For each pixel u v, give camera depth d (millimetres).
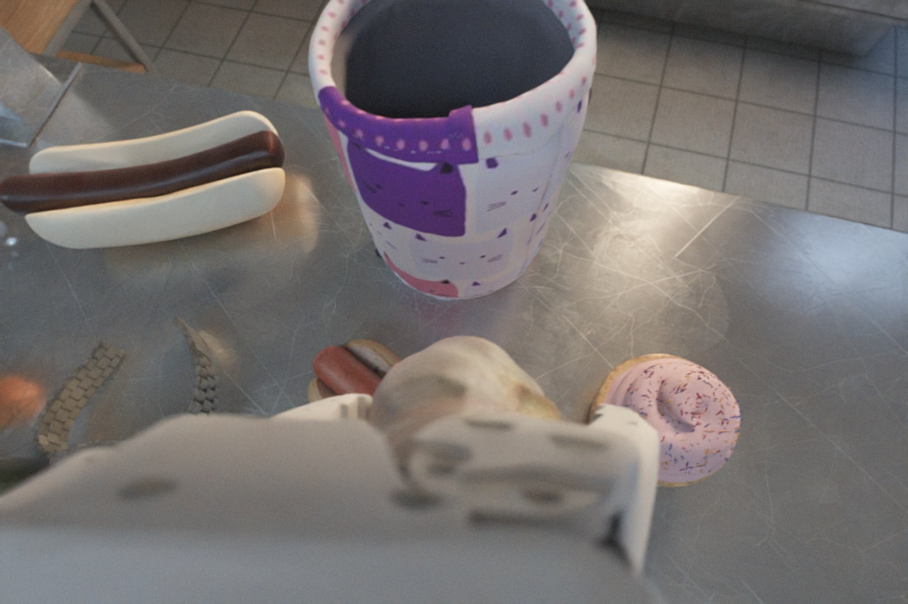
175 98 343
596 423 102
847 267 286
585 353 276
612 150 1356
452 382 112
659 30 1481
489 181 162
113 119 340
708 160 1336
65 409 278
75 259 307
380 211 196
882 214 1267
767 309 280
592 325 281
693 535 246
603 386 239
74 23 997
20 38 937
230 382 279
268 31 1538
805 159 1326
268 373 280
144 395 279
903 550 239
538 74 194
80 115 342
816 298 281
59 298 299
